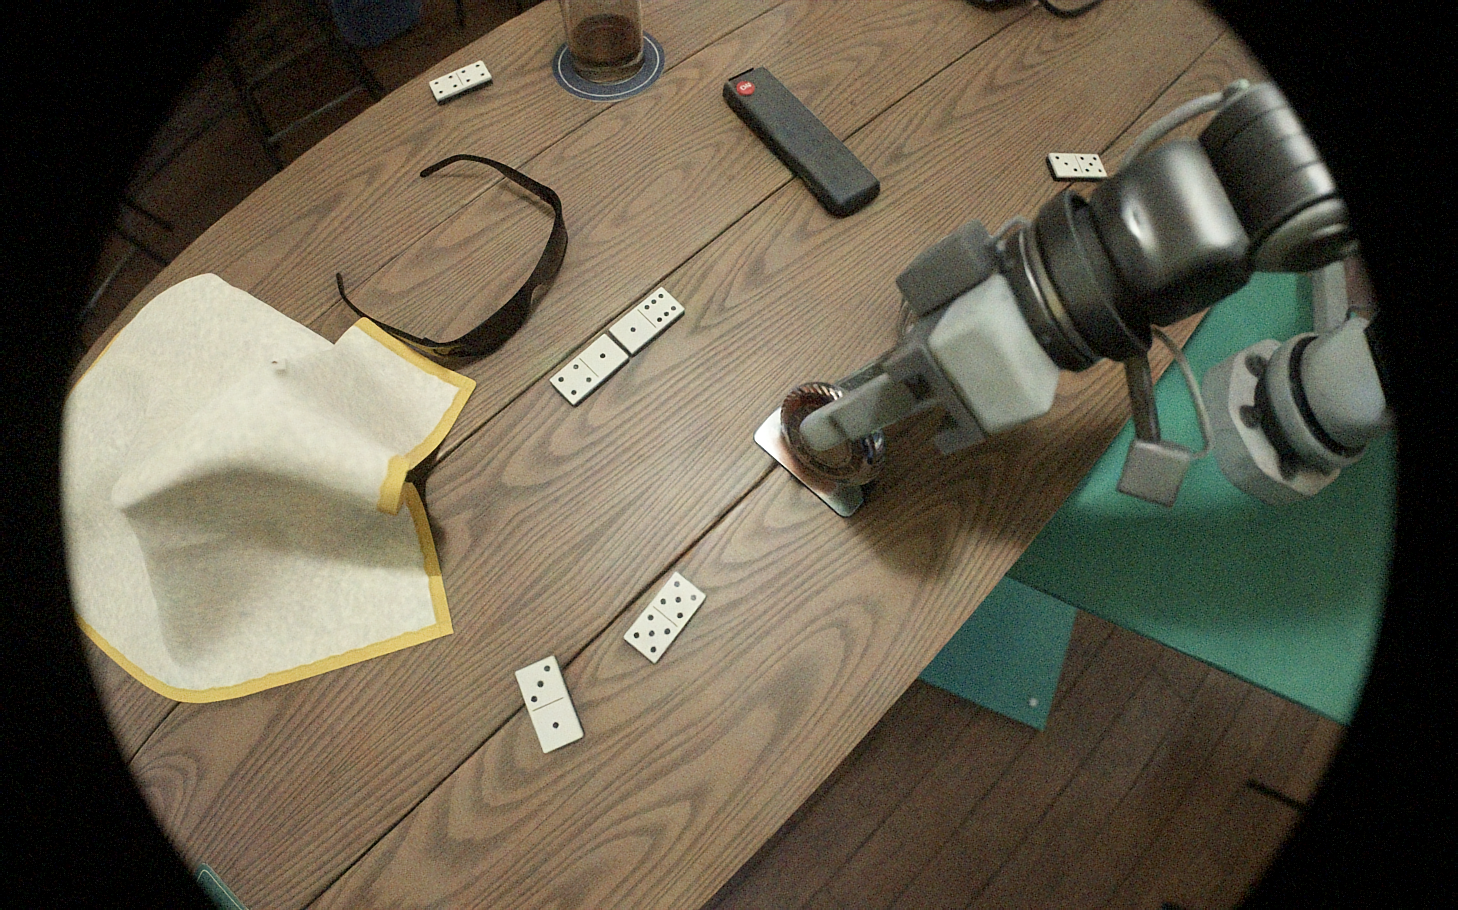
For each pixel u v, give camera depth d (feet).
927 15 1.612
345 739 1.029
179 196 5.160
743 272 1.331
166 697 1.021
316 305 1.267
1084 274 0.630
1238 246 0.535
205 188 5.187
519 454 1.193
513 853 0.994
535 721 1.035
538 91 1.459
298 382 0.827
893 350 1.005
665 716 1.072
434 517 1.151
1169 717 4.230
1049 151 1.484
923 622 1.138
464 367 1.240
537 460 1.192
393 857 0.978
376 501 0.856
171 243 5.001
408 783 1.016
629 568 1.142
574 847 1.003
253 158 5.295
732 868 1.005
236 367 1.066
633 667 1.093
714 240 1.354
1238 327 1.997
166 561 0.841
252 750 1.010
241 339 1.062
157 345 1.069
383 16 5.362
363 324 1.167
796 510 1.187
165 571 0.854
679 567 1.146
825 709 1.087
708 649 1.107
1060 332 0.688
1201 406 0.684
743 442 1.221
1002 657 4.274
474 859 0.987
